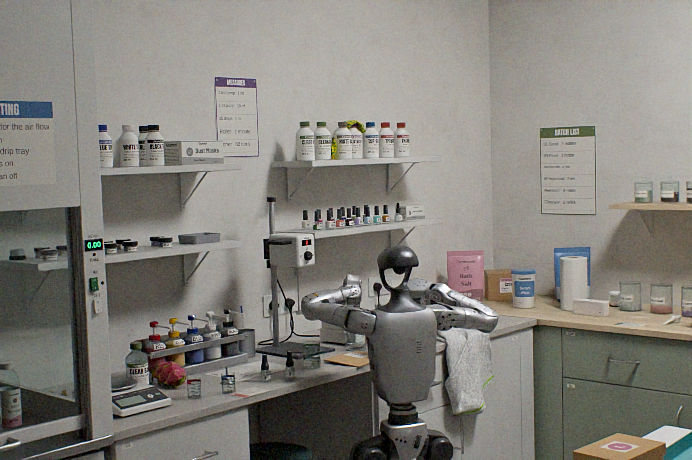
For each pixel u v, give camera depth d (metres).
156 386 3.110
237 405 2.916
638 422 3.875
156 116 3.443
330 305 3.092
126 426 2.651
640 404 3.864
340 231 3.814
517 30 4.804
